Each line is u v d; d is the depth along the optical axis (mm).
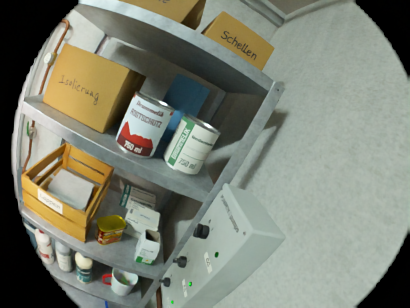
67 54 270
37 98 278
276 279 254
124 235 559
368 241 154
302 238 257
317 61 392
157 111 351
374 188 179
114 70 324
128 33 388
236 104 786
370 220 166
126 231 570
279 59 594
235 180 532
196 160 428
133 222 563
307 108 377
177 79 546
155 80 710
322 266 197
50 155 464
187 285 330
